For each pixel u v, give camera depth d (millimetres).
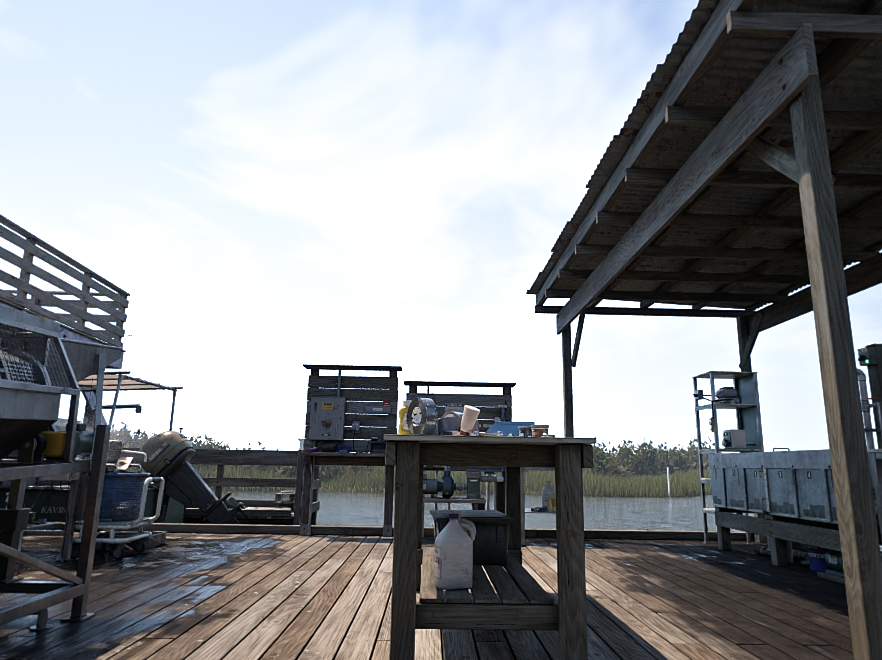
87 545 2985
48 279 8719
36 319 2856
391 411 6743
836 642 2748
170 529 6495
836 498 2224
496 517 3141
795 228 4498
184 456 7646
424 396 6663
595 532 6601
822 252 2348
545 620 2277
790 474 4722
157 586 3720
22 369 2614
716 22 2669
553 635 2784
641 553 5519
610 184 4236
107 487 4786
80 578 2925
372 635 2735
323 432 6564
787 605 3486
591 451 2311
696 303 7156
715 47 2716
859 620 2093
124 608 3156
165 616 3008
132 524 4759
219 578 4007
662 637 2797
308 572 4281
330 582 3935
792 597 3709
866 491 2159
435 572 2500
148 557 4824
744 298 6475
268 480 10114
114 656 2383
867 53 2914
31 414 2670
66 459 2906
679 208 3622
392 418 6727
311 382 6789
